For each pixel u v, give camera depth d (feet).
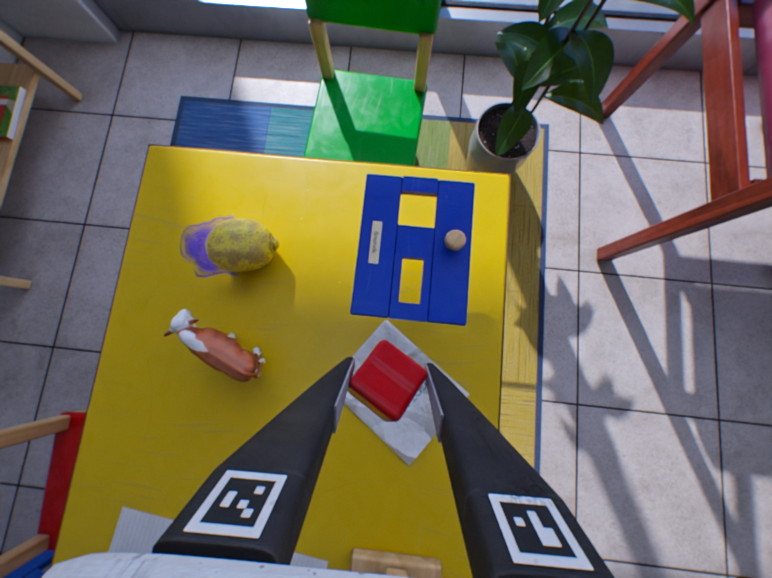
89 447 1.322
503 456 0.323
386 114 2.318
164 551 0.213
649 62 2.620
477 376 1.332
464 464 0.310
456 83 3.398
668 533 2.702
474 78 3.402
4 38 2.760
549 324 2.990
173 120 3.404
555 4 1.534
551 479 2.786
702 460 2.782
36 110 3.459
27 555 1.816
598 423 2.847
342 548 1.244
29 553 1.826
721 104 2.002
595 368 2.920
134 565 0.177
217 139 3.340
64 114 3.444
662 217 3.124
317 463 0.324
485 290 1.386
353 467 1.288
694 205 3.135
